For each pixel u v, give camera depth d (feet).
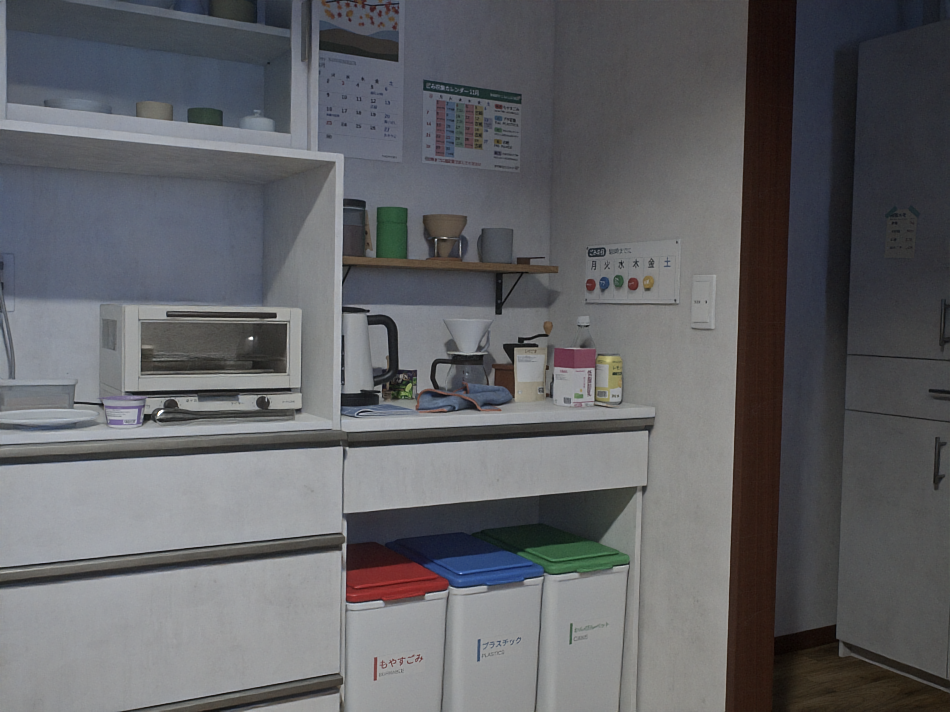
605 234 8.220
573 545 7.906
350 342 7.144
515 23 8.633
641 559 7.849
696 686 7.311
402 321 8.241
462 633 7.022
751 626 7.005
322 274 6.461
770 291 6.922
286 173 6.851
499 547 7.997
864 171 10.269
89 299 6.940
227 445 5.869
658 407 7.657
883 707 9.296
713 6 7.101
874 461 10.191
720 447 7.075
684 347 7.395
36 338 6.782
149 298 7.143
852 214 10.405
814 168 10.585
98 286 6.965
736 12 6.905
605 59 8.202
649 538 7.762
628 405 7.746
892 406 9.999
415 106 8.195
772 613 7.104
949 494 9.459
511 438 7.055
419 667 6.861
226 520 5.949
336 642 6.352
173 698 5.847
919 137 9.709
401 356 8.254
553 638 7.437
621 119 8.025
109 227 6.981
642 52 7.789
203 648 5.921
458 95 8.385
